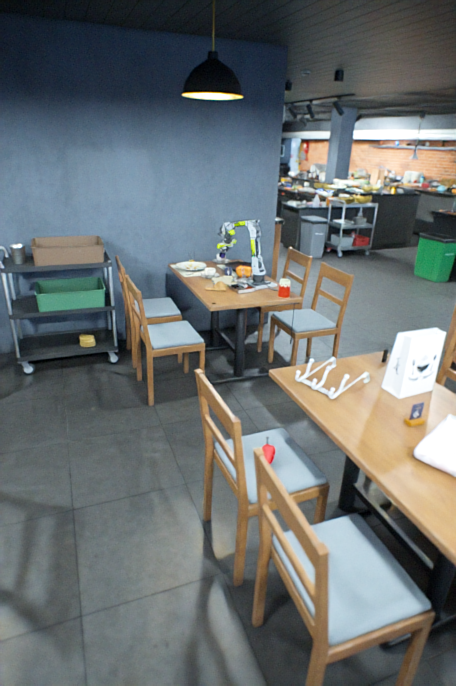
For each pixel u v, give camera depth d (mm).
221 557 2057
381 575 1466
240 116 3821
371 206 7497
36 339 3834
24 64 3162
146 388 3434
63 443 2786
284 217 8136
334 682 1593
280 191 10632
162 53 3433
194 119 3701
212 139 3815
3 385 3407
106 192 3685
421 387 1998
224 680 1587
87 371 3654
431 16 2764
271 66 3749
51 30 3140
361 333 4587
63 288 3774
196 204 3987
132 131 3574
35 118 3311
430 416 1836
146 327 2956
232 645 1699
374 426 1757
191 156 3809
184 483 2494
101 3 2730
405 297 5745
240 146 3921
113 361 3780
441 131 10372
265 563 1625
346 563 1504
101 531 2172
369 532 1628
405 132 11406
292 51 3940
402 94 6913
